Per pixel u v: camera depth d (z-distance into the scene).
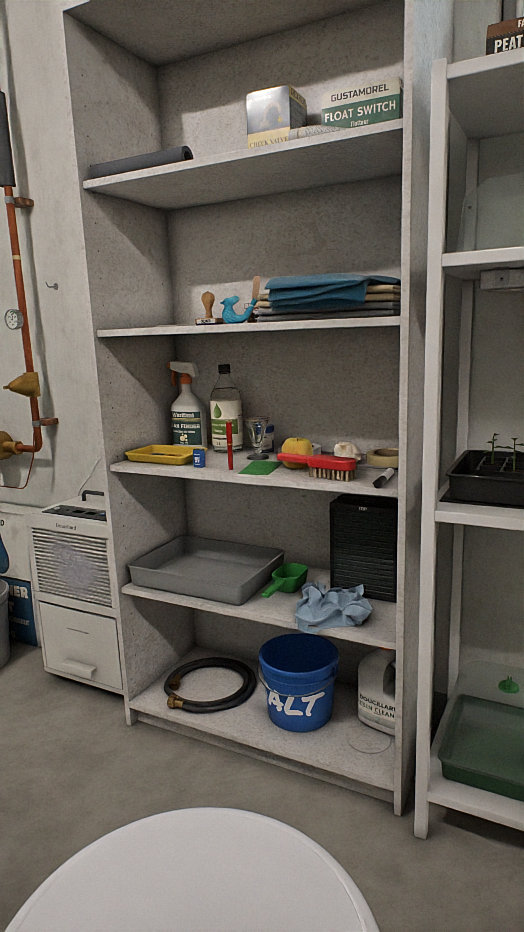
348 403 1.560
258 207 1.560
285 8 1.336
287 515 1.716
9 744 1.644
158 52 1.520
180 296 1.724
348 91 1.242
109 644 1.761
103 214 1.467
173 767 1.533
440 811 1.362
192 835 0.716
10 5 1.789
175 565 1.755
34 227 1.928
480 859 1.236
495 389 1.396
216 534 1.845
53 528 1.766
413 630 1.338
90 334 1.469
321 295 1.189
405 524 1.202
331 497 1.640
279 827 0.725
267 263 1.581
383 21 1.334
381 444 1.543
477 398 1.418
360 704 1.549
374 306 1.189
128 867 0.676
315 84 1.429
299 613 1.406
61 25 1.321
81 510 1.816
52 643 1.880
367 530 1.464
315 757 1.441
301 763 1.488
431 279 1.041
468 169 1.294
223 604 1.495
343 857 1.253
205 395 1.757
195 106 1.580
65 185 1.836
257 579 1.542
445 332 1.420
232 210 1.595
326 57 1.405
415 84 1.043
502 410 1.398
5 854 1.291
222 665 1.845
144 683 1.745
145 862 0.681
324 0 1.309
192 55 1.543
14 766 1.558
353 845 1.281
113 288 1.516
